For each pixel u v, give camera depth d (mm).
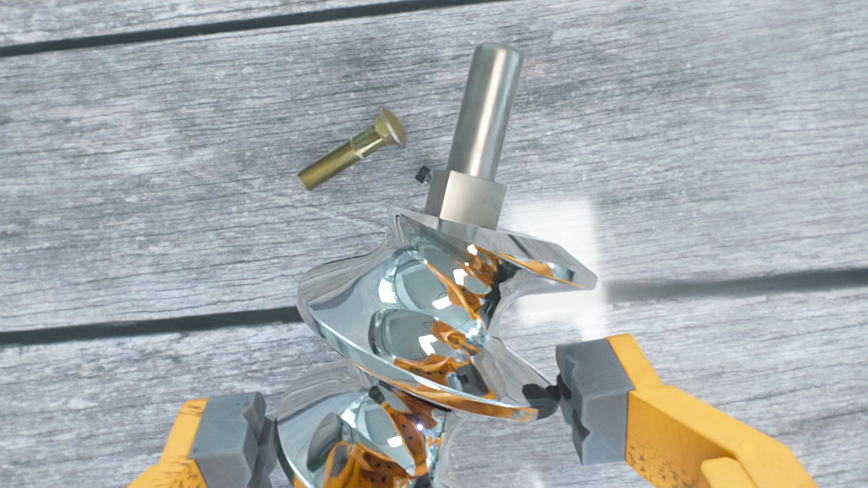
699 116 287
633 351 112
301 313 110
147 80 306
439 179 120
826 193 281
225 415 111
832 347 274
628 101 290
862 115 283
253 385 288
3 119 308
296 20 304
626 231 284
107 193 301
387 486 109
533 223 287
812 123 284
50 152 305
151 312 294
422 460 115
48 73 309
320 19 303
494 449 278
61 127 306
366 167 295
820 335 275
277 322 290
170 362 291
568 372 114
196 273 295
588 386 106
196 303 293
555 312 283
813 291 277
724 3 292
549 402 109
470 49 297
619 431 108
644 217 284
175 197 299
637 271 282
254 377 288
